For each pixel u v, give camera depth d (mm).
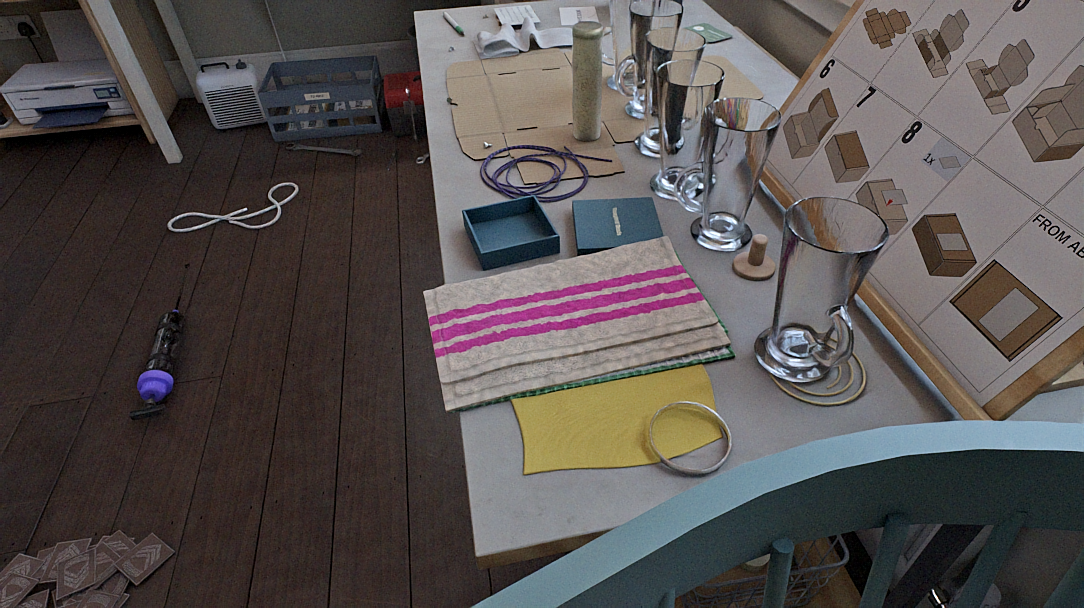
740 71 1051
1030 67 528
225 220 2103
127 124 2442
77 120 2368
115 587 1192
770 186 752
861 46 693
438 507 1313
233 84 2459
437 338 587
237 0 2624
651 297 620
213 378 1586
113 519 1305
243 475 1377
